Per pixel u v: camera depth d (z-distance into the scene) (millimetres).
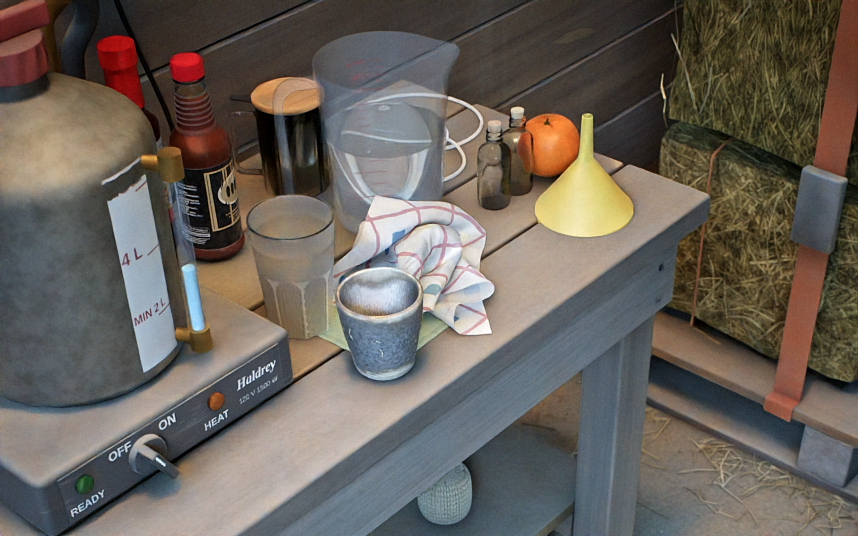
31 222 1104
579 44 2202
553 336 1510
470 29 1980
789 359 2232
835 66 1901
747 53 2014
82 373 1210
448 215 1543
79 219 1118
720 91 2077
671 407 2443
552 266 1529
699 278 2325
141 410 1239
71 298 1159
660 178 1667
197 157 1451
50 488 1179
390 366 1358
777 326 2270
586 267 1526
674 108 2162
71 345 1188
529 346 1468
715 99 2094
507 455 2007
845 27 1861
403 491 1414
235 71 1670
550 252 1550
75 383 1215
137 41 1540
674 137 2229
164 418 1246
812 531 2231
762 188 2153
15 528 1229
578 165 1562
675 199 1631
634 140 2463
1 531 1226
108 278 1165
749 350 2374
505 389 1481
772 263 2199
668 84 2474
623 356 1712
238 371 1295
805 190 2019
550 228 1585
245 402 1323
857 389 2325
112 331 1198
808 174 2001
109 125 1138
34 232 1110
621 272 1552
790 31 1944
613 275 1541
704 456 2371
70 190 1102
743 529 2237
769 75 2009
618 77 2333
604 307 1570
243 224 1602
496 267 1529
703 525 2245
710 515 2262
